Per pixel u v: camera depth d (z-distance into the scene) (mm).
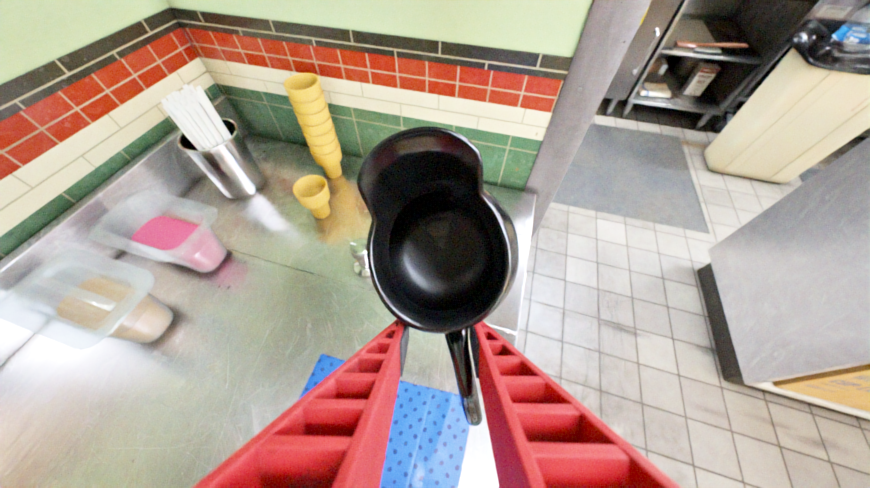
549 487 56
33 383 419
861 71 1309
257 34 536
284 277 513
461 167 111
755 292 1146
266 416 393
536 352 1278
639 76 2020
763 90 1620
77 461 367
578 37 401
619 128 2181
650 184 1847
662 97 2109
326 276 513
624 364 1247
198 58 616
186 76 602
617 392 1187
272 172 666
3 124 399
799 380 1001
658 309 1384
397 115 584
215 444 376
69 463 366
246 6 504
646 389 1192
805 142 1621
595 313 1376
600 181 1867
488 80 479
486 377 92
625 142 2085
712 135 2131
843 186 944
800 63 1434
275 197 622
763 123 1609
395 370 99
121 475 359
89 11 452
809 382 982
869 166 890
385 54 495
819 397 1043
